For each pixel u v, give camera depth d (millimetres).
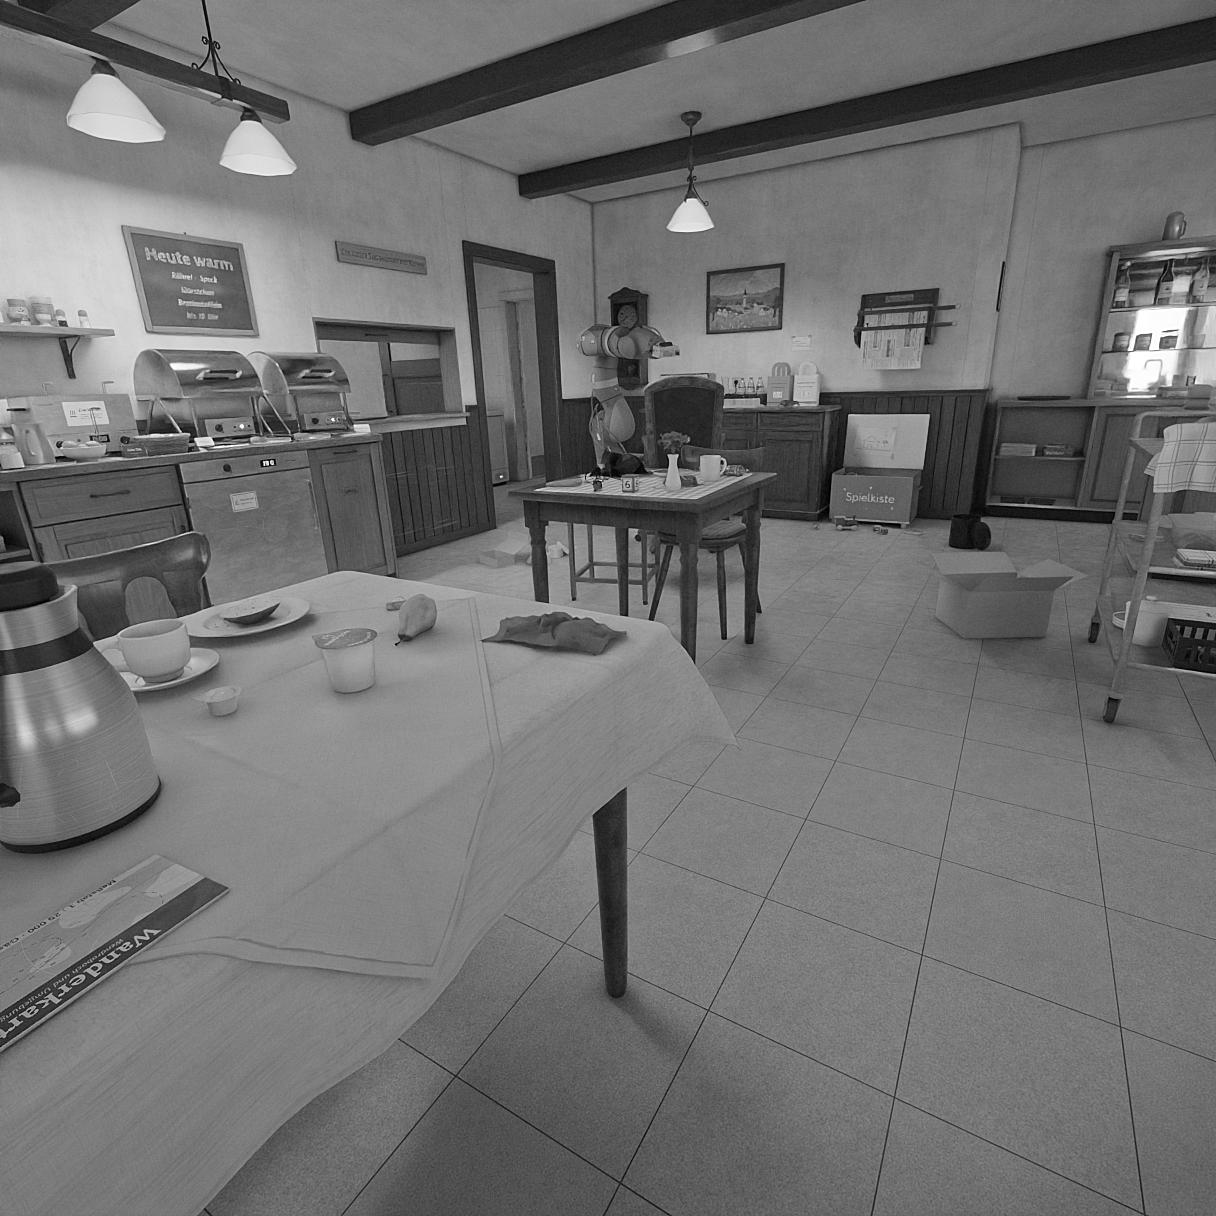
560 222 5798
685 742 1121
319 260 3940
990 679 2577
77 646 589
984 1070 1138
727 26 2859
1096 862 1608
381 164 4209
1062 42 3398
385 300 4371
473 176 4875
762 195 5394
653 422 4312
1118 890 1520
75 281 2966
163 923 502
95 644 1088
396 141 4279
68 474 2512
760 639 3044
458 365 5002
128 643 880
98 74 2388
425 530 4918
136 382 3098
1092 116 4415
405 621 1056
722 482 2588
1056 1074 1128
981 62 3590
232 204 3484
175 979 464
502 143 4561
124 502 2700
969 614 2940
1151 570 2057
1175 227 4567
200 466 2911
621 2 2913
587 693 885
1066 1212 944
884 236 5047
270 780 689
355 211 4098
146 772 640
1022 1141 1032
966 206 4743
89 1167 424
